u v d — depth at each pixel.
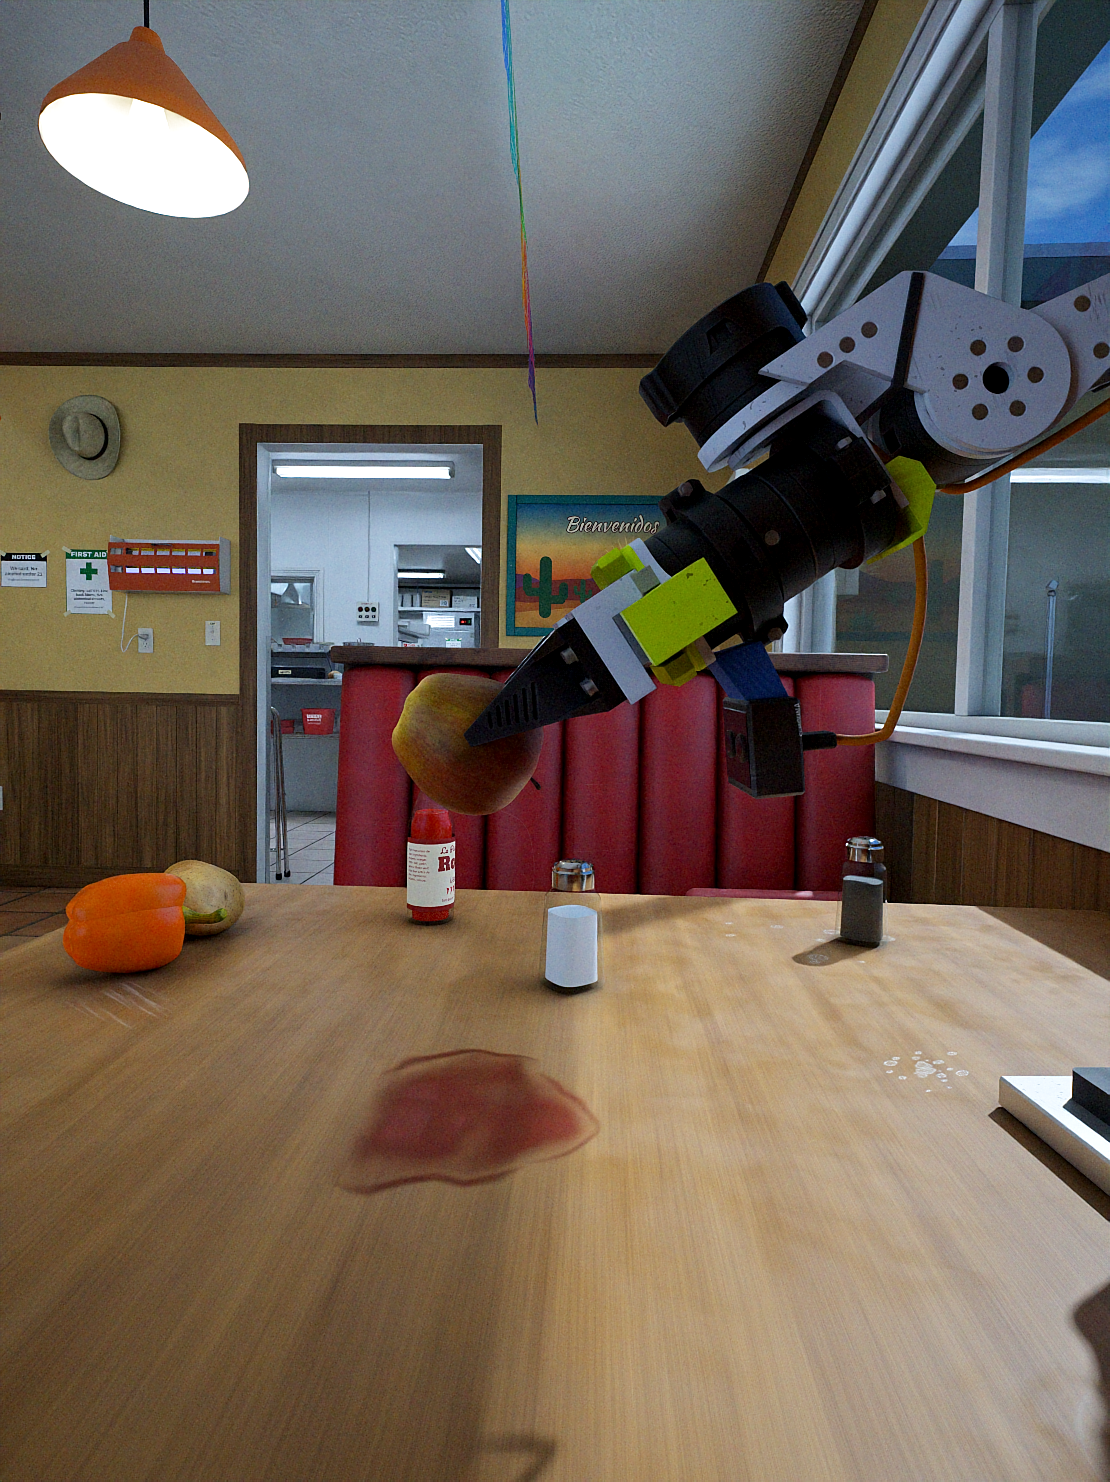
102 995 0.583
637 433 3.693
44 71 2.083
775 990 0.615
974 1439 0.249
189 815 3.876
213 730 3.852
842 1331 0.288
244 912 0.801
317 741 6.415
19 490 3.852
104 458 3.820
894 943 0.740
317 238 2.795
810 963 0.679
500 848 1.450
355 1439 0.244
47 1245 0.325
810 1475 0.236
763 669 0.351
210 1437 0.244
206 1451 0.240
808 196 2.295
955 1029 0.551
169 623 3.843
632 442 3.696
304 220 2.691
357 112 2.190
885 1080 0.475
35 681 3.889
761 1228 0.341
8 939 3.115
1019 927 0.802
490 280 3.049
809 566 0.339
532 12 1.863
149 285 3.153
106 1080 0.459
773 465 0.341
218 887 0.714
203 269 3.021
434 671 1.490
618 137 2.264
